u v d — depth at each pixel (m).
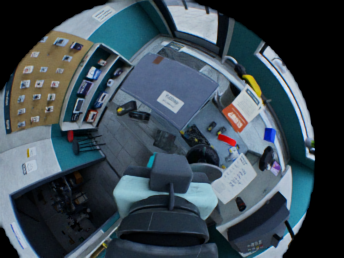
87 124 1.632
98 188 2.479
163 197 0.060
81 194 3.128
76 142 1.263
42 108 0.608
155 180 0.068
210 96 0.242
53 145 1.117
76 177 2.309
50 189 3.770
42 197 2.872
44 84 0.377
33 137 0.720
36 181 0.607
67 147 1.352
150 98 0.316
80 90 0.938
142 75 0.296
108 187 2.214
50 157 0.979
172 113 0.302
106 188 2.272
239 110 0.213
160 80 0.278
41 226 1.393
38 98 0.426
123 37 0.528
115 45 0.627
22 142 0.505
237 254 0.382
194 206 0.059
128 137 1.568
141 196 0.069
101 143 1.898
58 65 0.335
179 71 0.239
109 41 0.499
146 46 0.892
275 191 0.169
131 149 1.605
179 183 0.067
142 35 0.602
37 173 0.674
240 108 0.209
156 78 0.281
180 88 0.263
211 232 1.127
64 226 3.087
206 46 0.515
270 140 0.147
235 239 0.227
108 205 2.530
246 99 0.182
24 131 0.475
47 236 1.309
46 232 1.491
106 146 1.850
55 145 1.153
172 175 0.065
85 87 0.960
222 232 0.354
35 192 2.650
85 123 1.605
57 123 1.066
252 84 0.221
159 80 0.280
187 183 0.066
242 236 0.206
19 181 0.339
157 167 0.068
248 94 0.169
